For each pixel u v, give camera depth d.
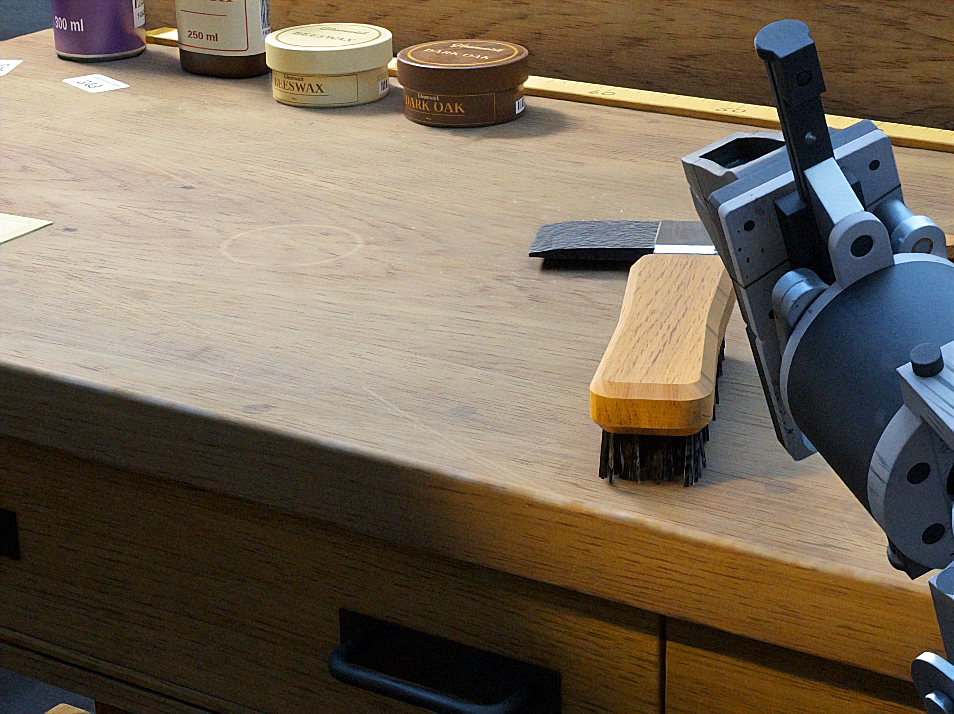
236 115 1.543
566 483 0.950
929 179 1.358
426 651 1.033
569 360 1.086
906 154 1.411
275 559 1.073
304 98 1.557
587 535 0.932
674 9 1.562
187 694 1.133
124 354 1.109
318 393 1.053
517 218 1.305
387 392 1.052
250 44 1.633
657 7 1.569
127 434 1.068
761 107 1.503
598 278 1.200
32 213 1.337
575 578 0.942
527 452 0.982
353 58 1.546
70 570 1.157
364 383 1.064
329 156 1.440
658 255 1.084
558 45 1.623
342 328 1.136
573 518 0.933
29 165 1.437
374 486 0.990
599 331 1.123
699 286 1.040
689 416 0.925
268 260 1.243
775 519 0.911
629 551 0.922
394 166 1.414
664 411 0.925
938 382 0.520
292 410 1.034
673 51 1.572
